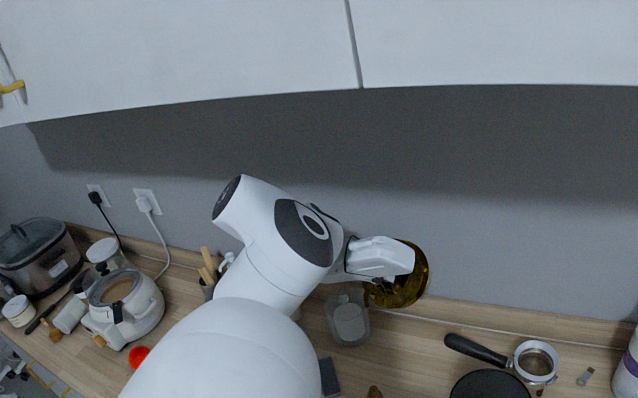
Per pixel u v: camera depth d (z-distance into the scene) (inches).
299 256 16.23
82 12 12.61
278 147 29.16
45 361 34.93
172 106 31.71
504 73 8.08
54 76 15.54
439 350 28.59
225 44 10.85
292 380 7.50
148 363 7.18
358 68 9.78
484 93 20.44
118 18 12.03
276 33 9.98
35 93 17.07
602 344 24.92
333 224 22.01
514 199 23.07
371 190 27.62
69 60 14.44
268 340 8.08
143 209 40.62
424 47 8.56
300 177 29.87
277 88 10.95
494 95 20.24
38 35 14.50
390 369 28.15
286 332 8.85
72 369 33.54
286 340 8.53
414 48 8.68
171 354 7.14
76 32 13.33
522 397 17.43
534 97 19.30
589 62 7.12
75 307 38.62
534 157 21.07
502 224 24.41
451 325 30.30
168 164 36.36
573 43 7.08
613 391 21.85
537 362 23.63
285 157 29.41
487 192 23.67
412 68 8.97
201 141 32.51
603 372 23.35
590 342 25.32
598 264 22.66
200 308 9.24
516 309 27.29
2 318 41.66
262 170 31.24
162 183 38.57
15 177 58.43
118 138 37.82
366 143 25.64
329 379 28.11
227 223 18.43
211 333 7.76
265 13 9.77
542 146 20.51
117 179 42.31
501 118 20.76
